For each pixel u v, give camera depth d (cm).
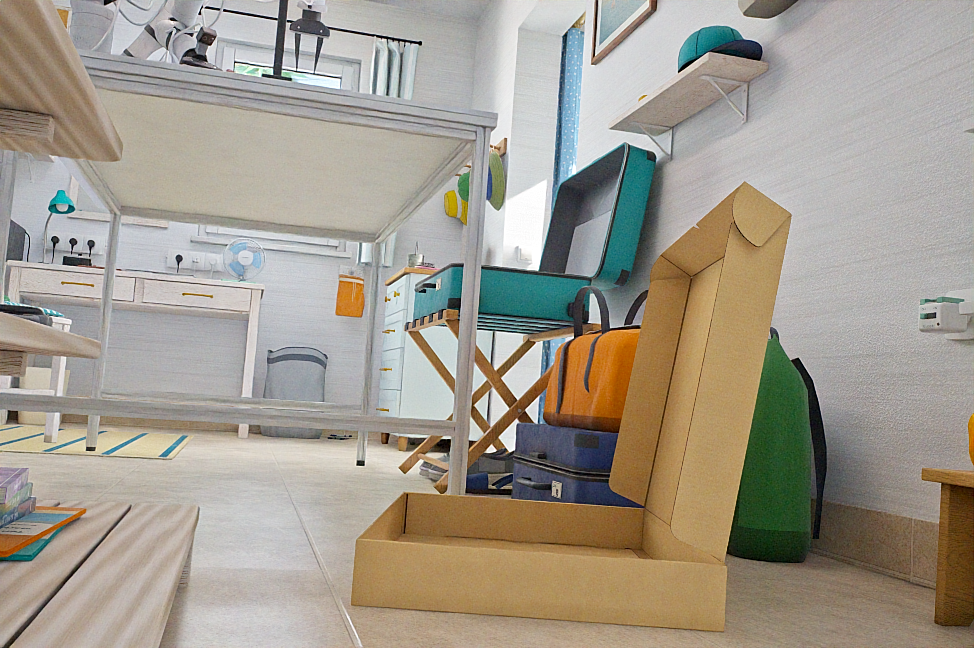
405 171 236.7
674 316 176.1
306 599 114.8
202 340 494.1
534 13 436.8
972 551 127.1
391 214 294.6
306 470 295.0
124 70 174.3
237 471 275.5
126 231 488.0
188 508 116.5
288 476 271.0
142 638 57.2
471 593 113.1
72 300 440.1
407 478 291.6
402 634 101.2
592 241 306.6
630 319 239.8
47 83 80.6
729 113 239.4
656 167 280.6
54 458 276.1
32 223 476.5
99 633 57.6
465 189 496.3
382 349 487.4
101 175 266.8
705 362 115.7
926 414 161.0
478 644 99.3
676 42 274.9
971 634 121.4
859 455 177.3
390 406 448.8
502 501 173.4
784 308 206.7
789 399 174.3
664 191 273.5
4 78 80.0
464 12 537.2
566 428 215.7
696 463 114.8
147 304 438.5
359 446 327.6
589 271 302.3
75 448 311.6
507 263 445.0
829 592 144.6
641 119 266.5
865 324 179.1
